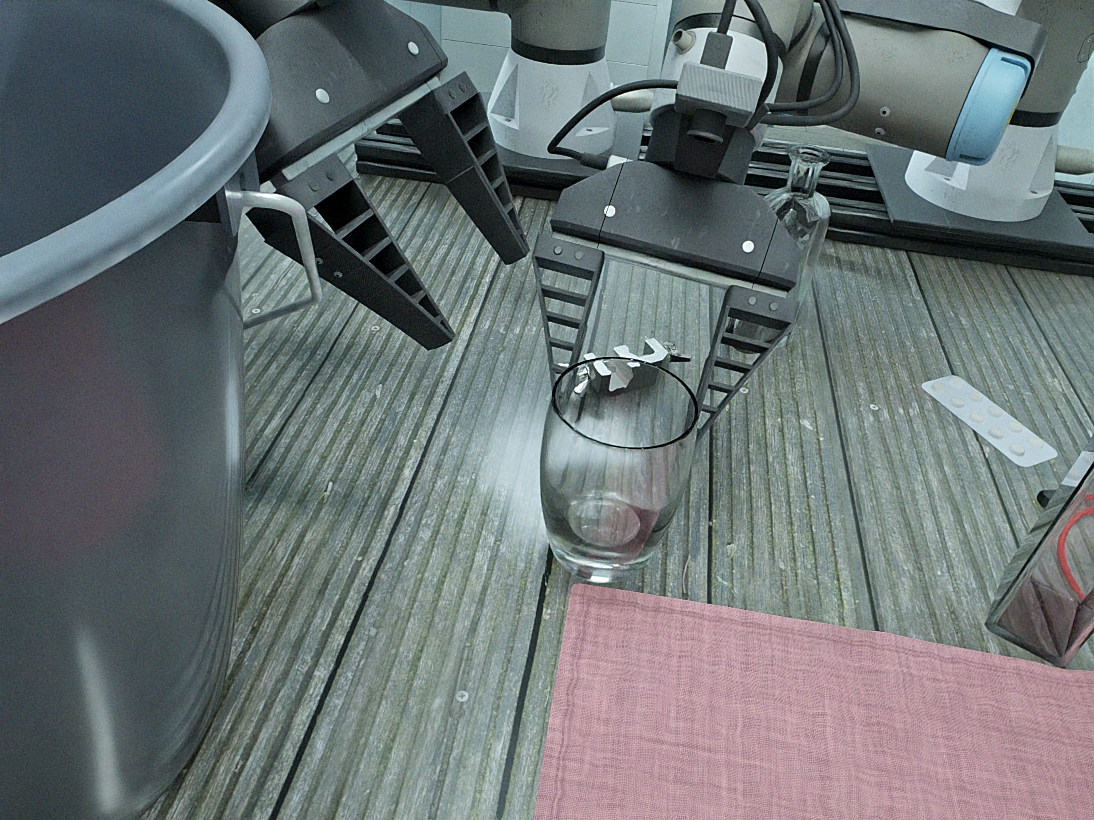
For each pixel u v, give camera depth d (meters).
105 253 0.166
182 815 0.347
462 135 0.406
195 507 0.260
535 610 0.440
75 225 0.166
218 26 0.269
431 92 0.398
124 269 0.188
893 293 0.727
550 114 0.775
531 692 0.403
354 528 0.473
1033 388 0.634
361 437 0.531
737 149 0.436
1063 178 2.202
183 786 0.356
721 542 0.488
